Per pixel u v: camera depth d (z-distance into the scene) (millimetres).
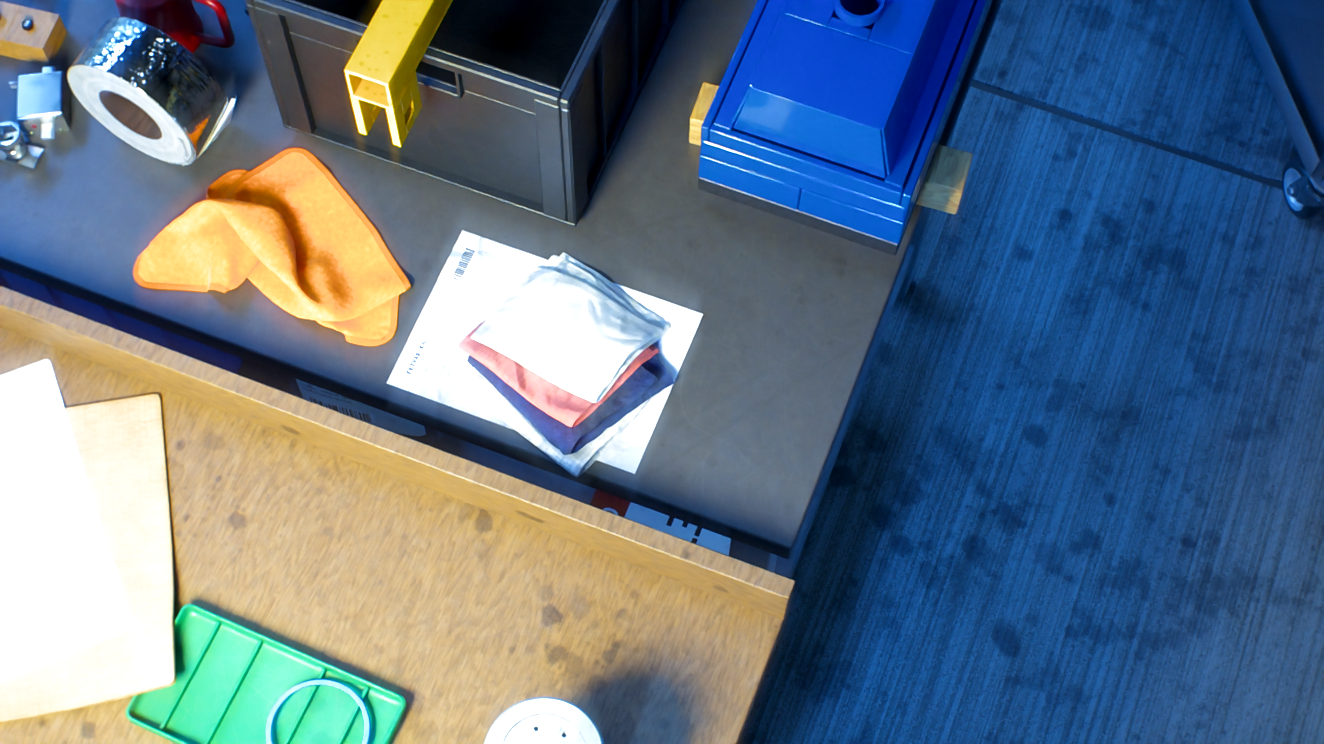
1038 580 2557
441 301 1722
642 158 1786
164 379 1657
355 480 1648
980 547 2577
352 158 1785
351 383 1687
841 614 2536
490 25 1832
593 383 1648
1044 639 2523
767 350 1703
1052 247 2772
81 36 1842
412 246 1745
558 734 1450
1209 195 2811
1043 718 2477
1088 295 2739
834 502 2603
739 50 1658
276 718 1555
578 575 1613
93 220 1756
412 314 1716
